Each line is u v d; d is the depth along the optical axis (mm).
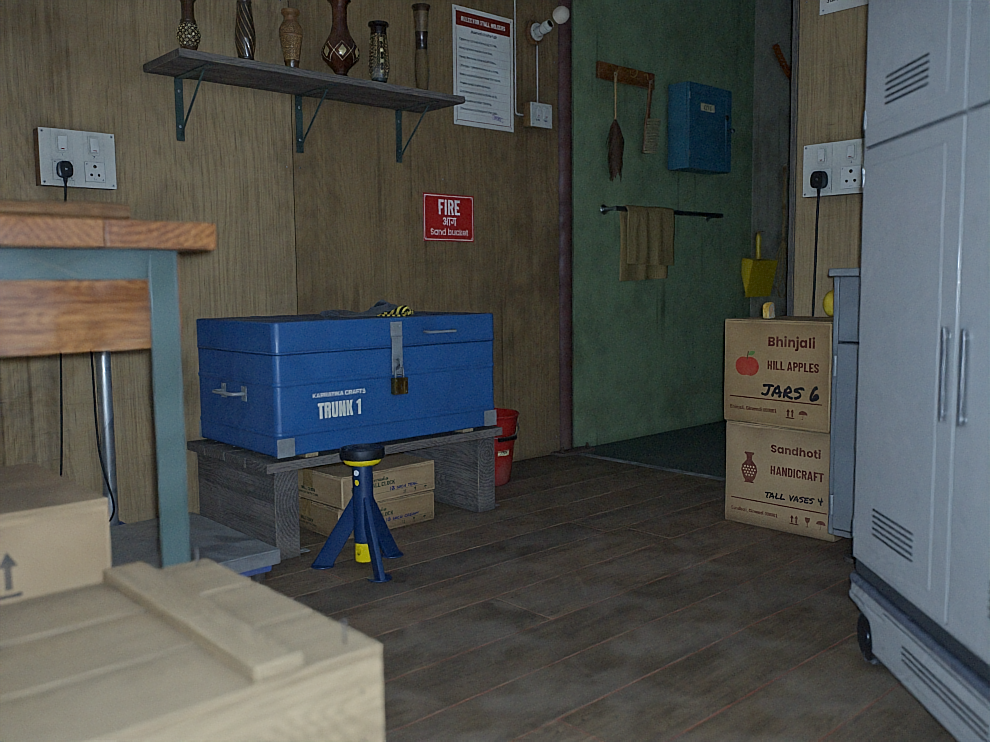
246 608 1010
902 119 1455
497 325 3465
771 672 1634
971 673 1255
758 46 4559
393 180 3093
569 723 1454
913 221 1415
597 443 3908
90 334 1214
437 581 2152
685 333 4293
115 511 2443
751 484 2607
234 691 804
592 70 3736
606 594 2050
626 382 4016
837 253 2802
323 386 2369
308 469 2597
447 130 3239
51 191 2359
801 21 2835
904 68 1443
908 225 1433
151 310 1220
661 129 4071
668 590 2072
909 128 1430
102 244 1133
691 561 2283
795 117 2865
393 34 3055
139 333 1259
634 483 3168
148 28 2502
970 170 1240
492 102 3373
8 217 1059
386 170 3071
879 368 1552
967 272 1251
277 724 831
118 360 2503
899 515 1476
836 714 1474
